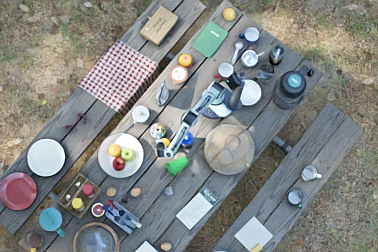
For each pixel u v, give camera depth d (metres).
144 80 4.897
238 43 4.631
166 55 4.967
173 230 4.377
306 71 4.311
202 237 5.116
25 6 5.455
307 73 4.593
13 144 5.229
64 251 4.337
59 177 4.744
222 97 4.303
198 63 4.603
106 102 4.855
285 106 4.493
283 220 4.713
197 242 5.108
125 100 4.858
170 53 5.357
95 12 5.454
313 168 4.752
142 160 4.394
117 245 4.339
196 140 4.498
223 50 4.625
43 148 4.774
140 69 4.909
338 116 4.869
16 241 5.082
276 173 4.778
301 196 4.701
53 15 5.444
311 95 5.352
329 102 4.888
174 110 4.535
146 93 4.555
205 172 4.456
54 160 4.759
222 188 4.437
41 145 4.777
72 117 4.831
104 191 4.419
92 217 4.384
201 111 4.082
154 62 4.917
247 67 4.604
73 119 4.829
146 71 4.905
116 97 4.858
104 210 4.363
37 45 5.392
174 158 4.471
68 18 5.442
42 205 5.140
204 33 4.634
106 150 4.457
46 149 4.773
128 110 4.987
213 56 4.615
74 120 4.827
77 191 4.259
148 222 4.385
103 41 5.407
